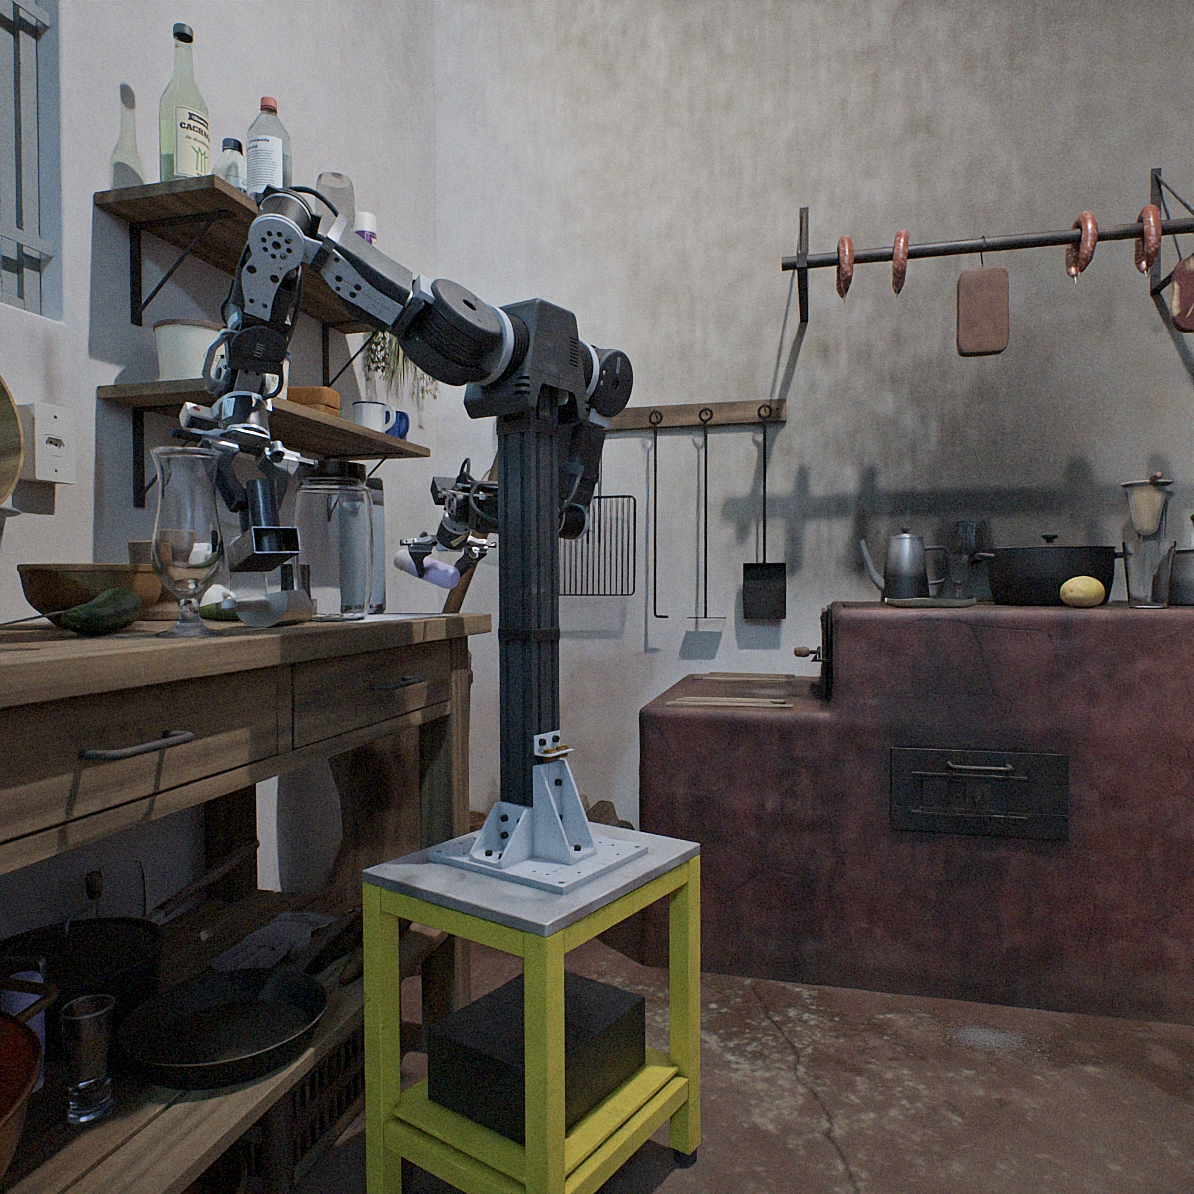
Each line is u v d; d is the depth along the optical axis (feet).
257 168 5.206
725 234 8.303
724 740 6.068
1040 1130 4.350
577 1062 3.659
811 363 8.126
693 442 8.432
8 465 4.029
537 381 3.700
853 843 5.852
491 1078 3.600
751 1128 4.384
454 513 4.748
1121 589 7.499
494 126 8.883
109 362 4.887
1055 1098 4.619
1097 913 5.476
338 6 7.213
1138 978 5.425
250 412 3.417
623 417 8.533
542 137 8.753
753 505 8.297
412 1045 5.189
